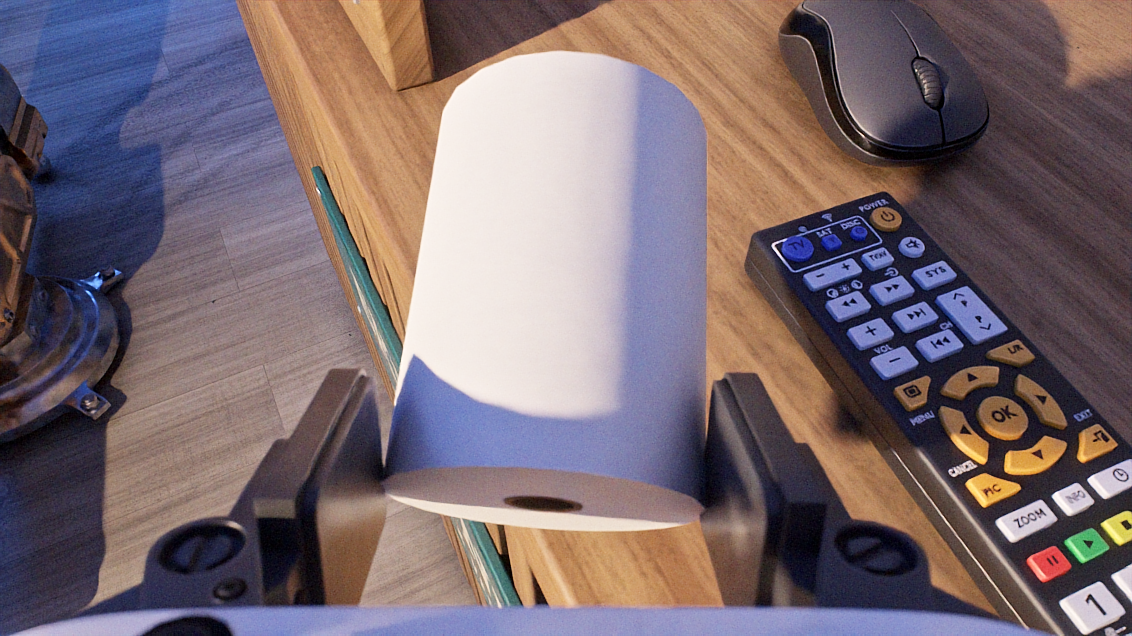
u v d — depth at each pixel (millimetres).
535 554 218
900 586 88
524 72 150
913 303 234
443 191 151
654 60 345
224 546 93
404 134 315
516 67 151
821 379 243
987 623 64
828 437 230
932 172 300
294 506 97
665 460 127
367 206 294
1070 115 320
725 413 125
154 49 1956
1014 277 268
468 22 363
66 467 1255
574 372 125
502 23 363
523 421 121
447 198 149
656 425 128
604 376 126
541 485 130
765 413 120
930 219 284
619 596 202
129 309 1451
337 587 110
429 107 325
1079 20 362
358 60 345
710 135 314
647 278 136
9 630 1101
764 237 251
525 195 138
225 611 63
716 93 330
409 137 313
